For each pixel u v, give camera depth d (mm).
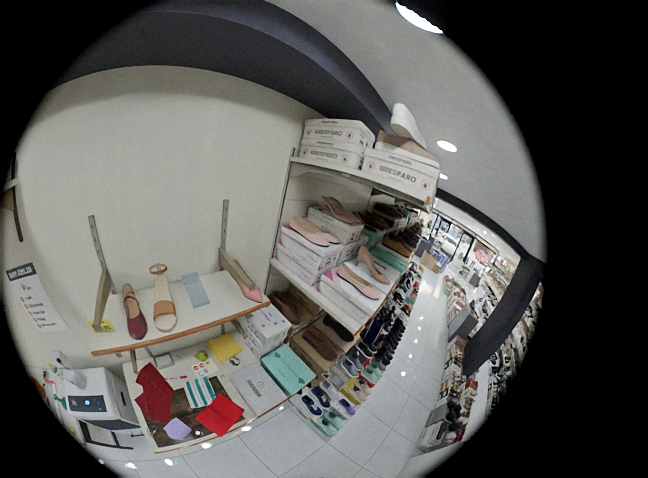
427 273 4549
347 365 1433
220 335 1111
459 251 6873
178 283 701
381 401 1183
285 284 1295
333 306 753
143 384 599
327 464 576
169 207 563
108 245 451
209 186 626
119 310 469
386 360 1577
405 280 3184
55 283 289
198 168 562
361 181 542
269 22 143
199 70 340
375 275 815
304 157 757
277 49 238
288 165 793
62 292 323
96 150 282
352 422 1006
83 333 432
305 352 987
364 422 977
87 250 390
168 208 563
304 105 659
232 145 592
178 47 179
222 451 676
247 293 713
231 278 815
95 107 191
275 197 855
